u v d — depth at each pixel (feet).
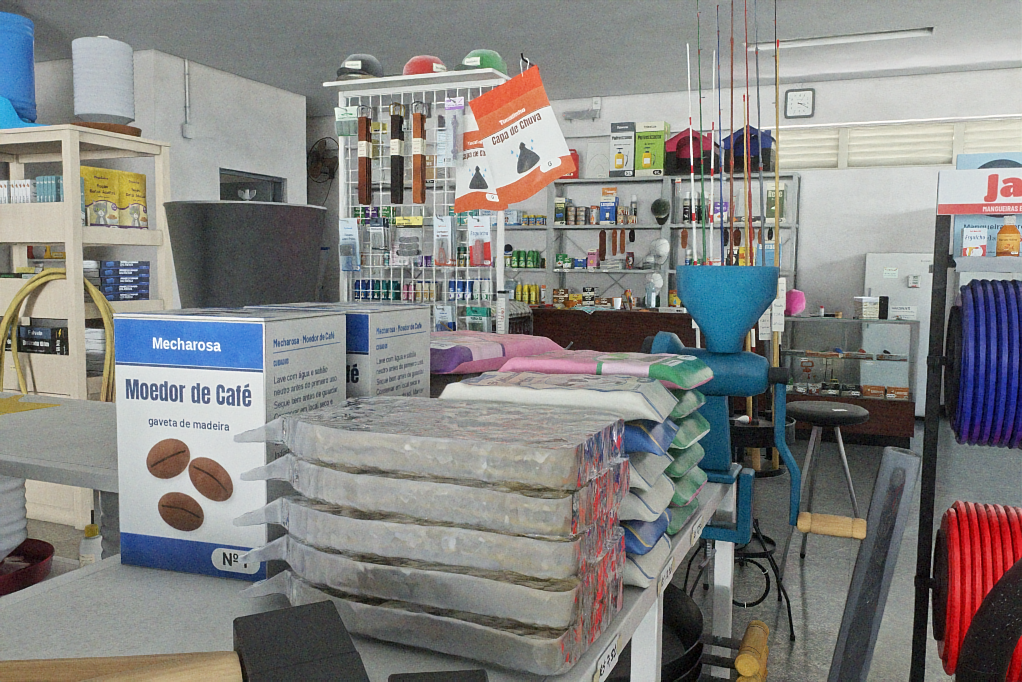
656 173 26.429
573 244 28.965
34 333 13.252
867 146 25.309
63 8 18.937
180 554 2.584
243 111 25.695
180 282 4.141
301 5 18.511
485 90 27.120
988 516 6.436
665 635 3.935
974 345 5.987
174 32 20.785
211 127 24.495
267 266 4.049
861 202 25.374
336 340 2.844
